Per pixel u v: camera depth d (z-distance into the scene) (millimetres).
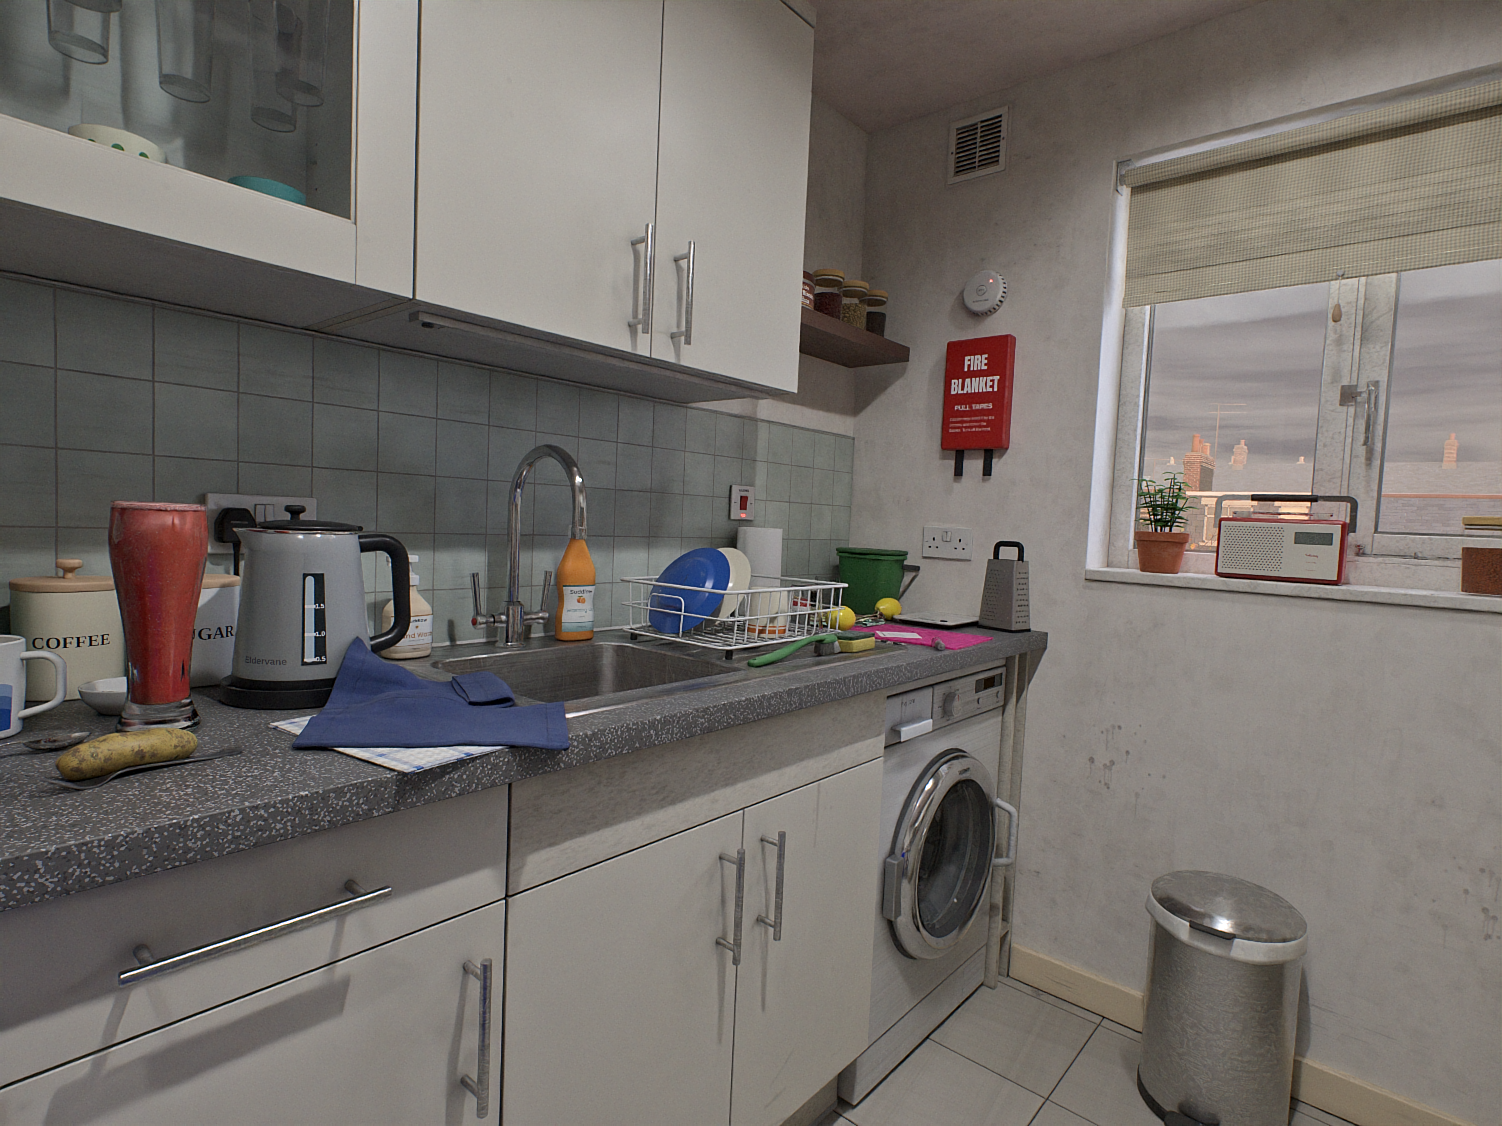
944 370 2154
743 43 1415
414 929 798
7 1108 571
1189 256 1823
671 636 1503
